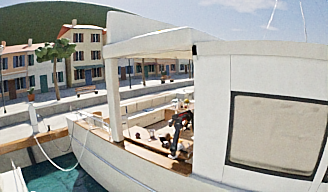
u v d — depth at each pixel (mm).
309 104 1008
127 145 2492
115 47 2149
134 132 2856
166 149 2215
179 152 2114
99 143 2975
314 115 984
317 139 972
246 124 1441
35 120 4794
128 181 2574
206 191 1596
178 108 4946
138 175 2337
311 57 840
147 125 5628
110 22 2259
